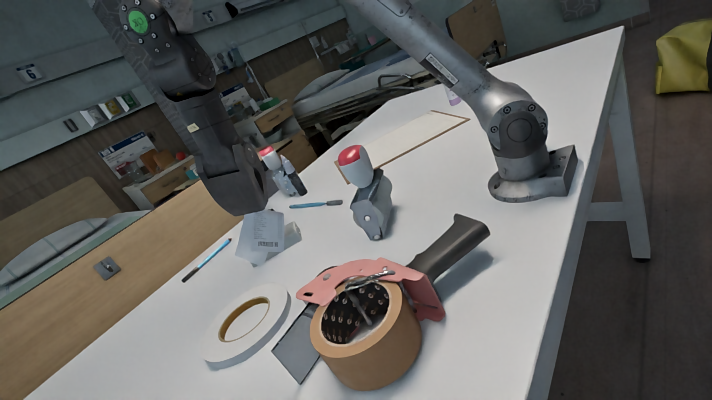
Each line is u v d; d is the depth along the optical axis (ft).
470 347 1.019
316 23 14.460
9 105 7.901
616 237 4.269
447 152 2.313
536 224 1.339
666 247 3.854
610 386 2.979
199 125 1.709
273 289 1.727
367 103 10.293
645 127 5.941
